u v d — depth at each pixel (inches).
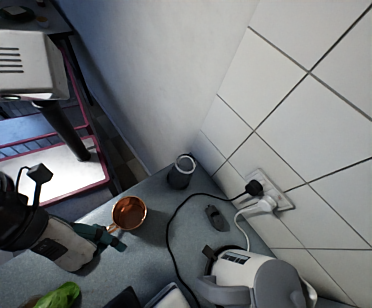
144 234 20.07
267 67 11.74
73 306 15.96
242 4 11.41
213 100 17.50
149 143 42.82
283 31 10.06
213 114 18.35
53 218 10.49
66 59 31.35
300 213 15.44
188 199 23.19
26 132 38.43
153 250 19.47
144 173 60.59
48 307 14.61
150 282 18.00
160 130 33.12
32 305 15.43
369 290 13.62
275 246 20.83
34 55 9.94
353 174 10.70
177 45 18.21
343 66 8.77
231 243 21.55
